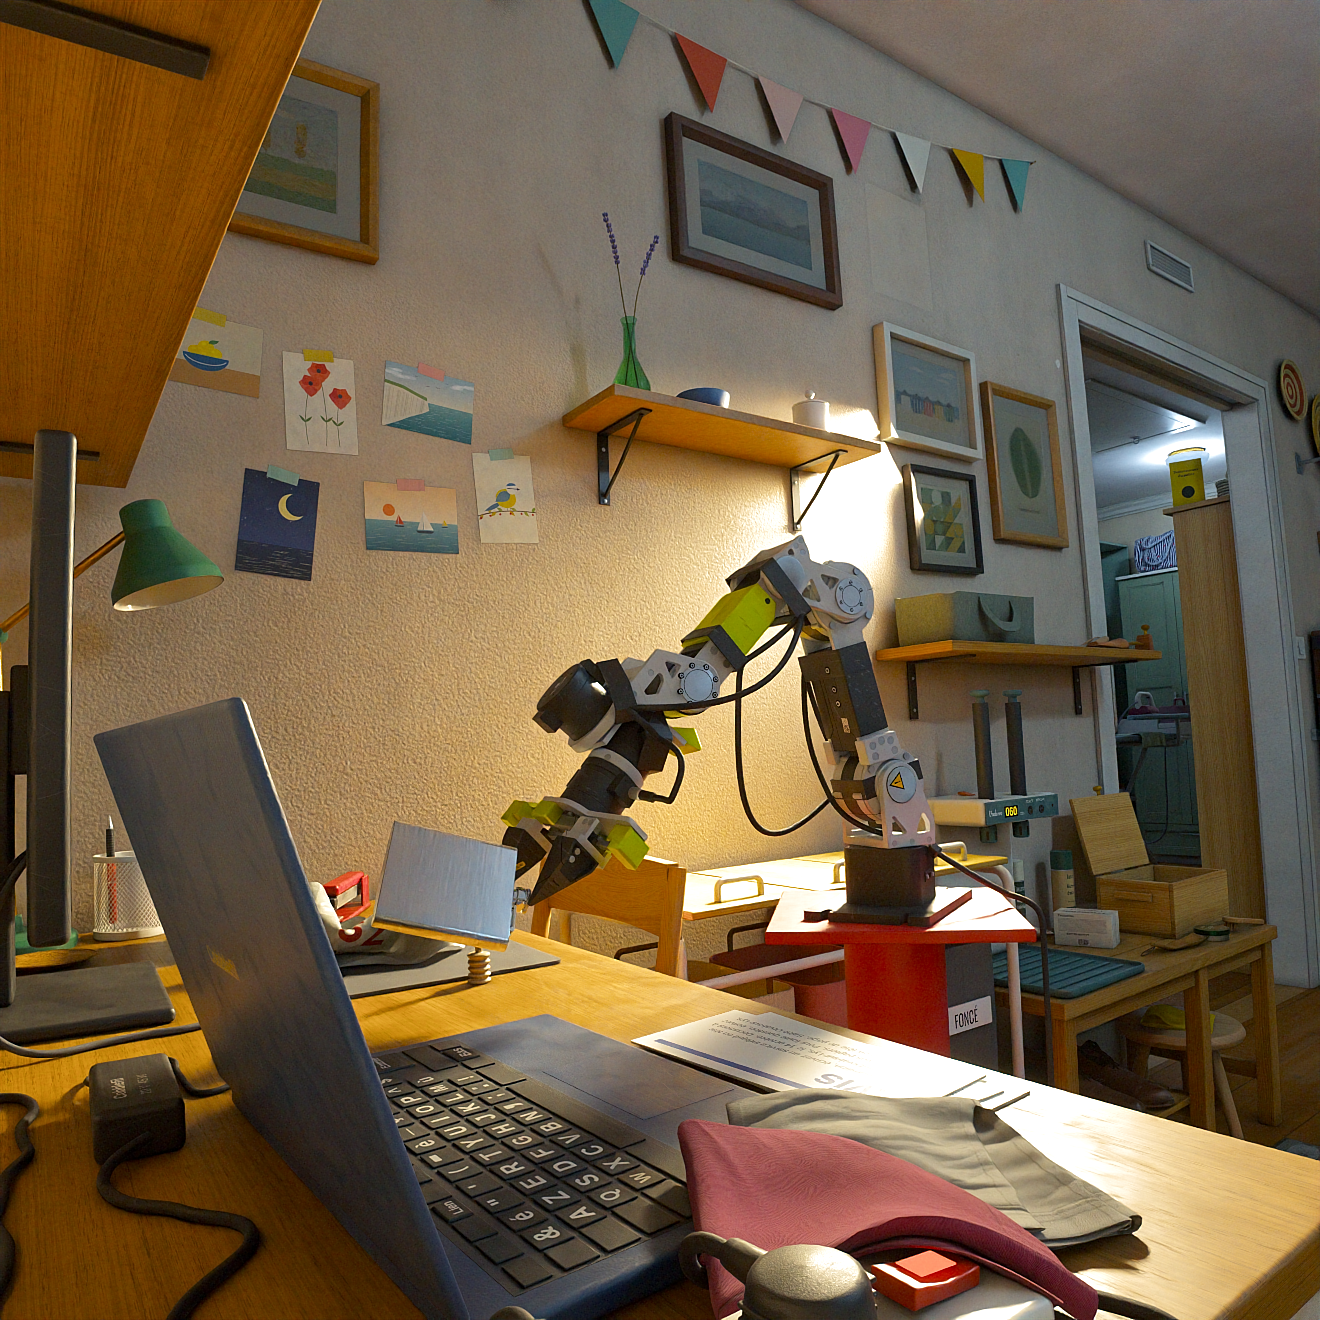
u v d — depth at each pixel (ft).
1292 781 10.531
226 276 4.313
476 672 4.865
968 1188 1.282
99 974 2.771
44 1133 1.645
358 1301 1.111
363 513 4.597
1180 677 20.324
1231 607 11.377
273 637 4.298
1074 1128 1.526
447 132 5.050
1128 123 8.295
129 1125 1.525
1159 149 8.688
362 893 4.077
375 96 4.728
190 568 3.514
